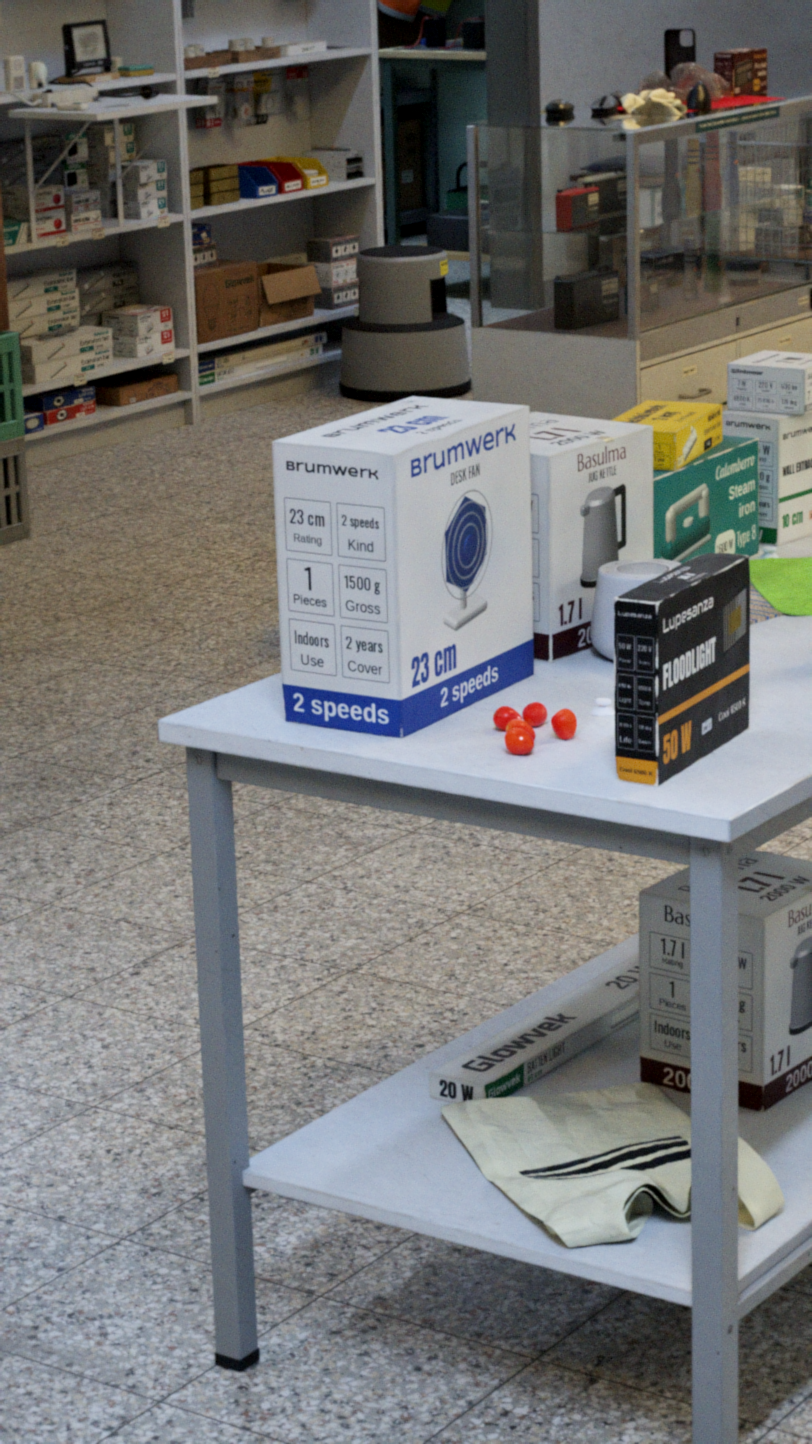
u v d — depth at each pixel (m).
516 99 10.718
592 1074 3.744
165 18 8.743
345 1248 3.856
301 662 3.306
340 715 3.297
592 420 3.660
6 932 4.982
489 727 3.297
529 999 3.984
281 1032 4.542
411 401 3.448
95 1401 3.503
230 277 9.116
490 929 4.932
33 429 8.478
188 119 9.212
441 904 5.050
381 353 9.264
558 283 7.593
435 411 3.391
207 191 9.019
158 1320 3.686
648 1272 3.237
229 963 3.435
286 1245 3.869
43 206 8.440
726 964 3.060
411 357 9.256
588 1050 3.816
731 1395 3.196
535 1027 3.807
